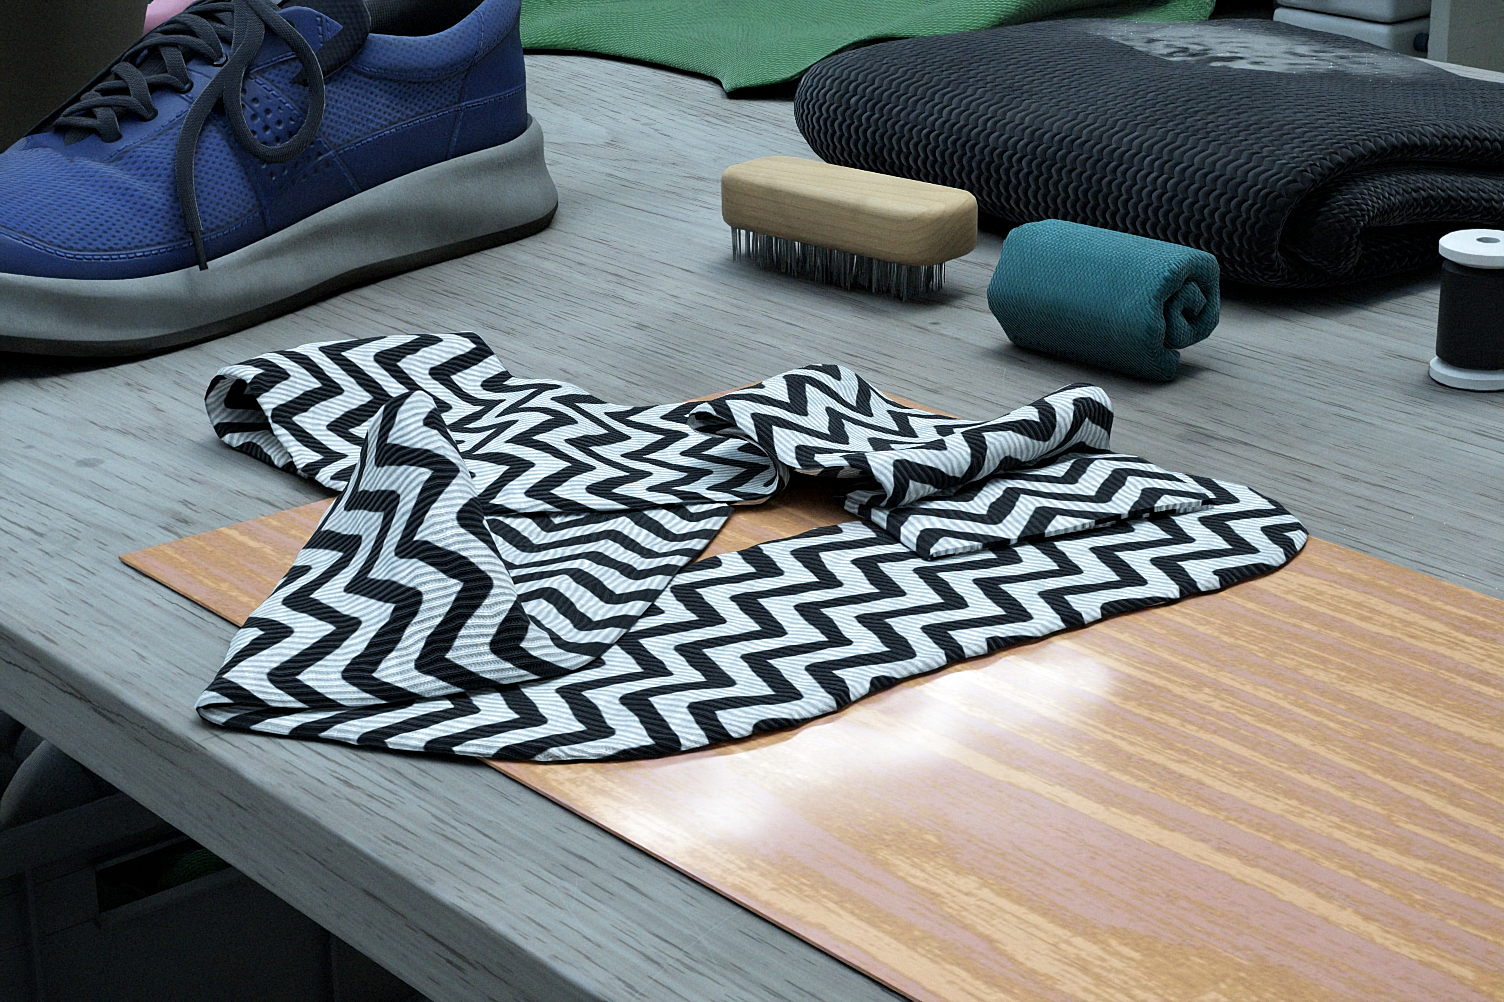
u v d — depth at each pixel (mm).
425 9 1028
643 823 576
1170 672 644
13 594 699
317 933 1662
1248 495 745
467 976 551
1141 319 835
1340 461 782
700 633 660
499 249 1000
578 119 1195
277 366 795
